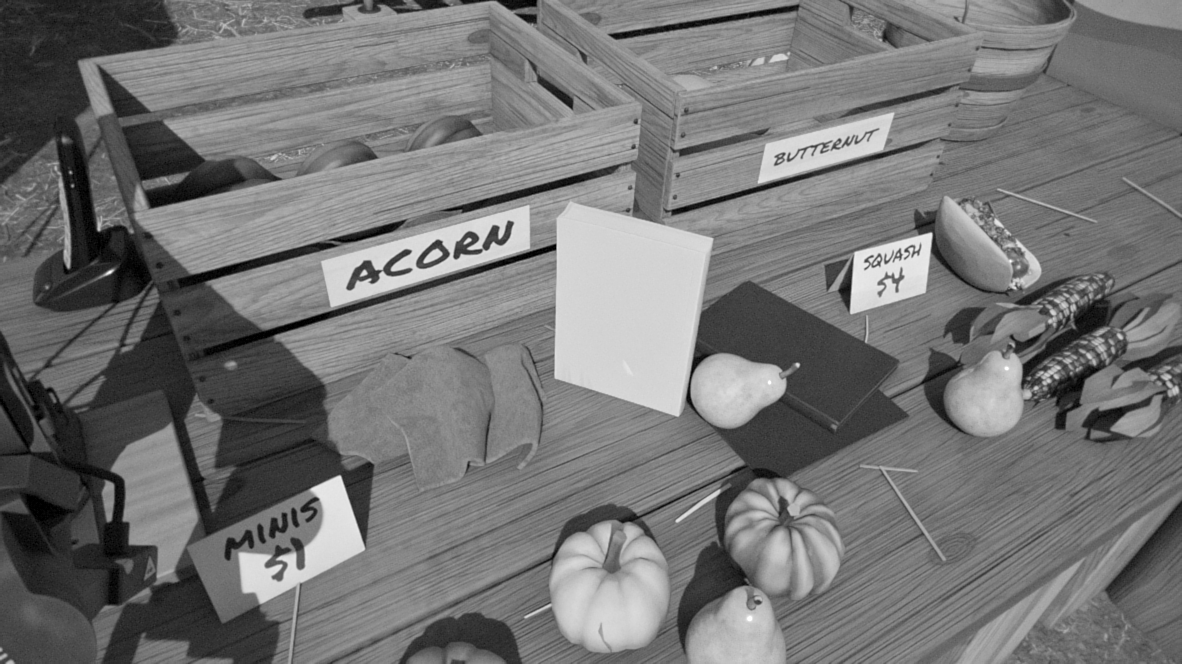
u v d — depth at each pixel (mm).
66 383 750
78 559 443
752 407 706
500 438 690
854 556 651
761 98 846
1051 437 766
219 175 809
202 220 605
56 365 774
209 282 644
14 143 2854
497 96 1015
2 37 3551
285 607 591
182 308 638
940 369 833
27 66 3340
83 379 755
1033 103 1366
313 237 664
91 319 821
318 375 751
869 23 4302
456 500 673
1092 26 1372
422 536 644
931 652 598
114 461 664
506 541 644
